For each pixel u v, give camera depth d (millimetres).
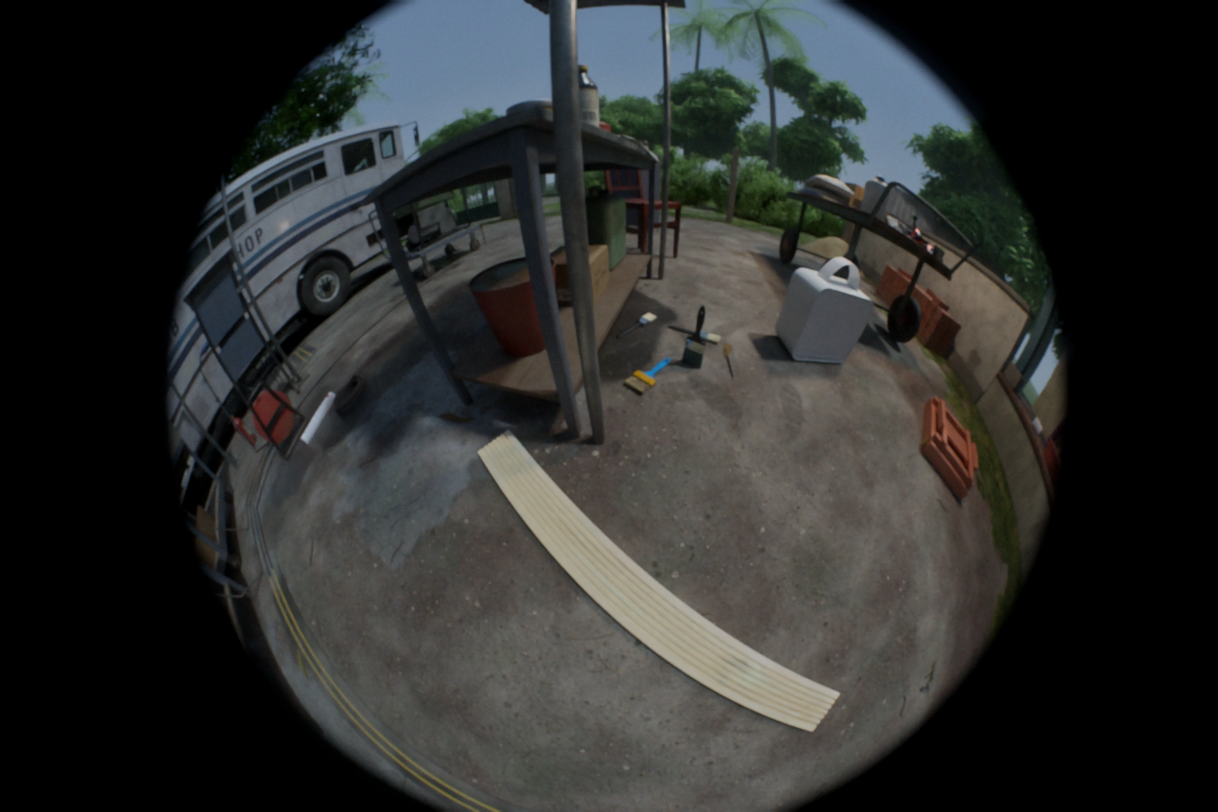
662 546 519
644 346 1017
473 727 160
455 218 2114
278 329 1143
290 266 1060
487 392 864
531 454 694
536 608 417
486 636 353
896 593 275
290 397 899
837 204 897
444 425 761
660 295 1337
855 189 1103
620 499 604
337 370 1052
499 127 196
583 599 438
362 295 2219
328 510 473
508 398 842
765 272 1724
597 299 962
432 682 225
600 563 478
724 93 5992
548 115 201
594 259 840
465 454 688
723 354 979
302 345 1542
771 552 476
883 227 699
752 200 3889
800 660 264
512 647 345
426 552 472
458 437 729
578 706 254
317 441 670
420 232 1767
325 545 383
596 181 5962
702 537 526
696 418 768
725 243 2300
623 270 1192
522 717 215
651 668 322
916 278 791
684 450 693
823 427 713
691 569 476
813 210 4082
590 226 1019
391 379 943
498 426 761
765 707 189
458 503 580
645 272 1583
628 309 1228
